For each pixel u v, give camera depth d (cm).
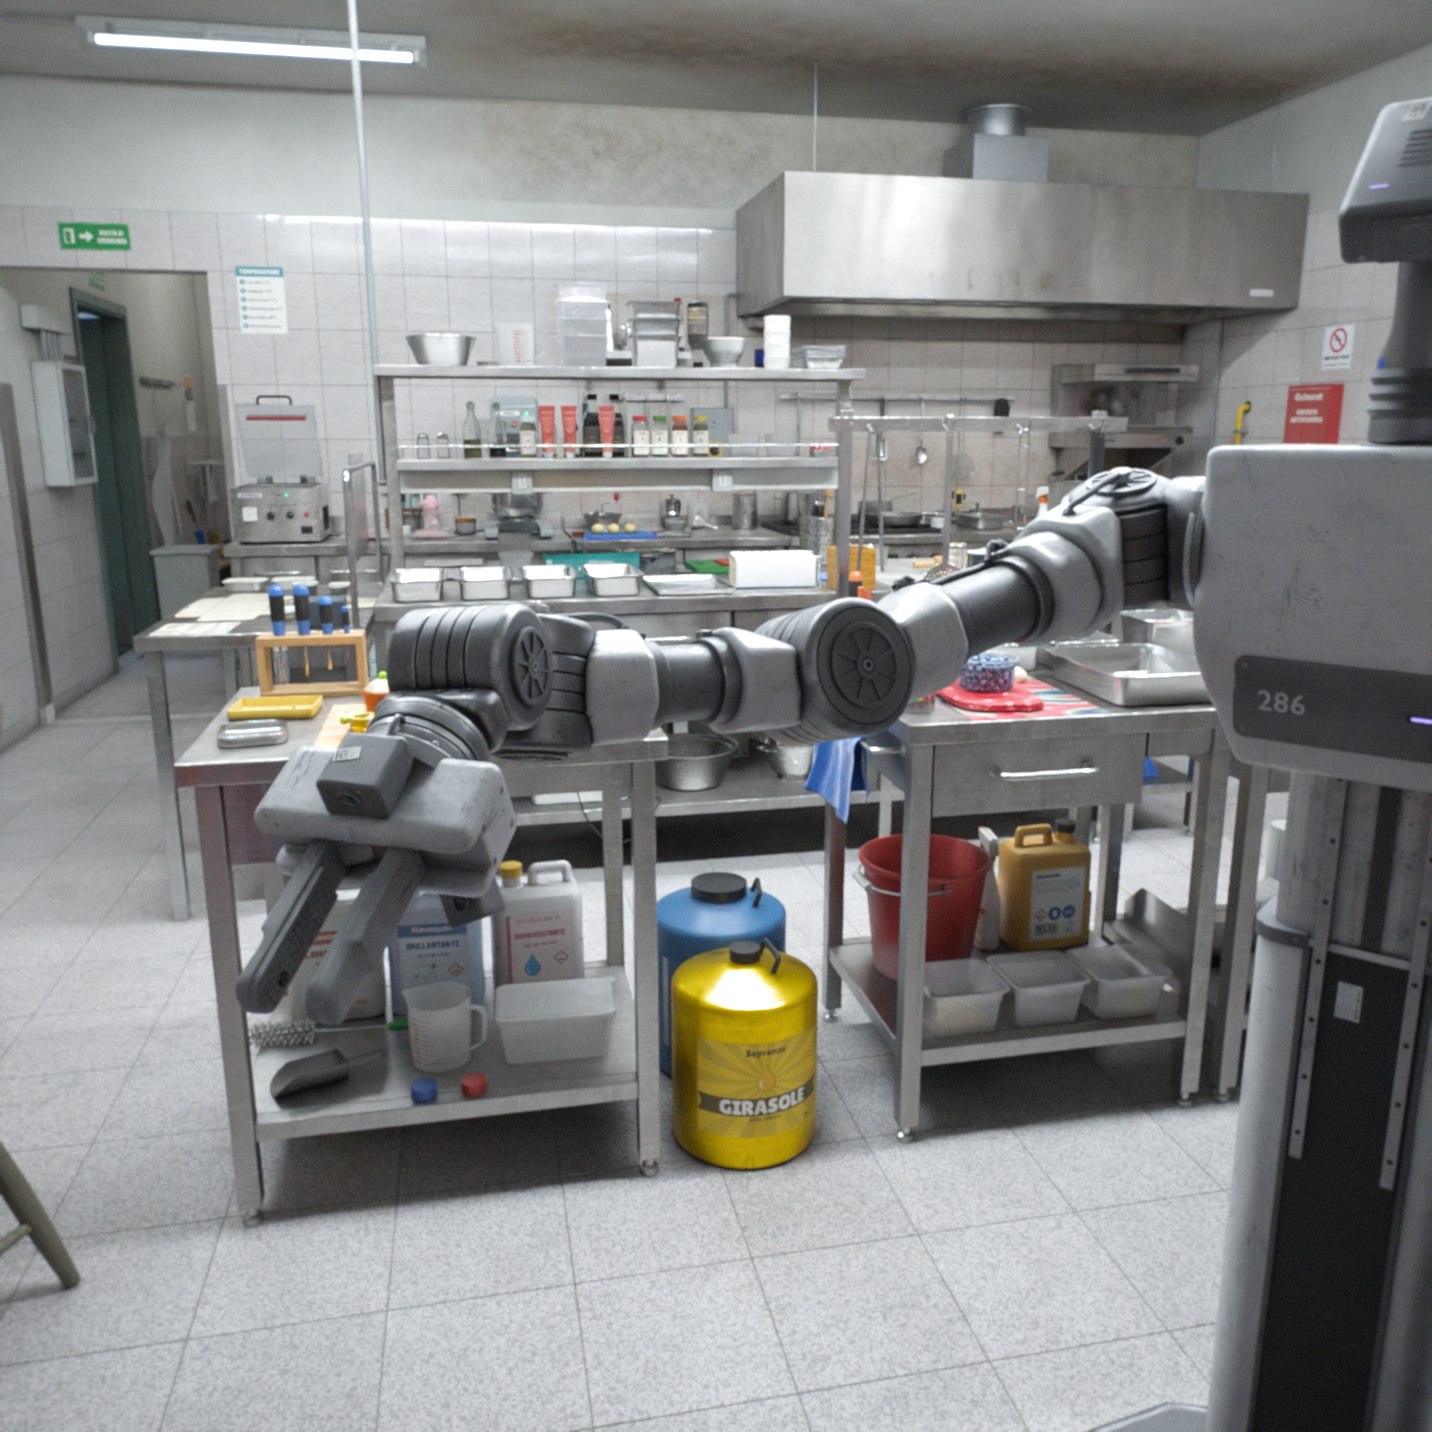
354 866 58.1
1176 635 271.9
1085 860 276.7
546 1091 220.5
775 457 397.2
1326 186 541.3
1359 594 88.2
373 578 533.7
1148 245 541.2
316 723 217.0
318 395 571.3
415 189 560.1
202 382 972.0
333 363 569.6
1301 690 92.1
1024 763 225.6
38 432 594.5
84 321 743.2
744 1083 225.1
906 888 226.9
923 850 224.8
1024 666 262.4
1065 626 95.5
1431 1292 112.7
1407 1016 108.8
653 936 217.3
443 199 563.6
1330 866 110.6
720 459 386.7
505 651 63.0
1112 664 258.5
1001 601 91.7
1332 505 88.3
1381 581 87.2
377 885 53.9
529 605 73.6
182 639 328.6
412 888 56.1
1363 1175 114.1
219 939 201.1
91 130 528.2
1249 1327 124.0
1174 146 630.5
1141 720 224.8
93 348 747.2
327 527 570.3
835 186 507.1
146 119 531.6
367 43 465.8
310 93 542.5
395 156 555.3
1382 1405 116.9
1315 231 549.6
